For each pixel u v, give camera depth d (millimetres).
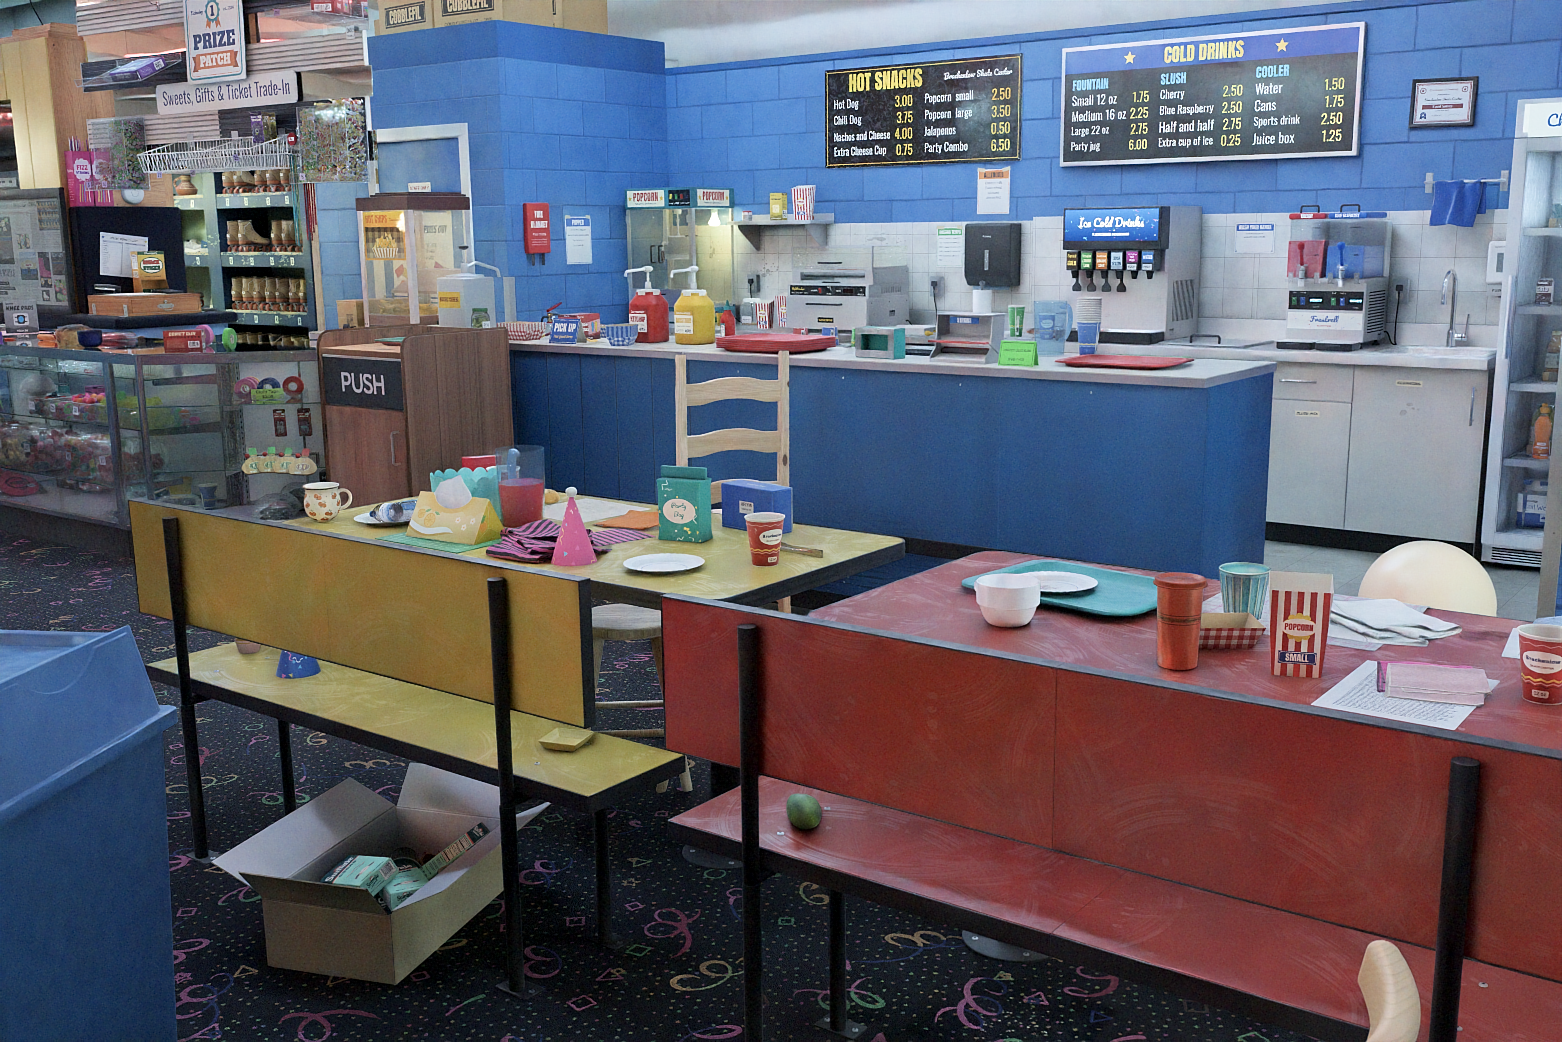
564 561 3362
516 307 8738
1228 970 2099
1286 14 7171
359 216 7388
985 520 5297
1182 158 7557
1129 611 2827
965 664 2226
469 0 8679
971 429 5270
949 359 5328
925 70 8388
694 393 5010
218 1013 2902
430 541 3637
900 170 8608
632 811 3885
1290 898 1979
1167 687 2034
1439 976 1848
